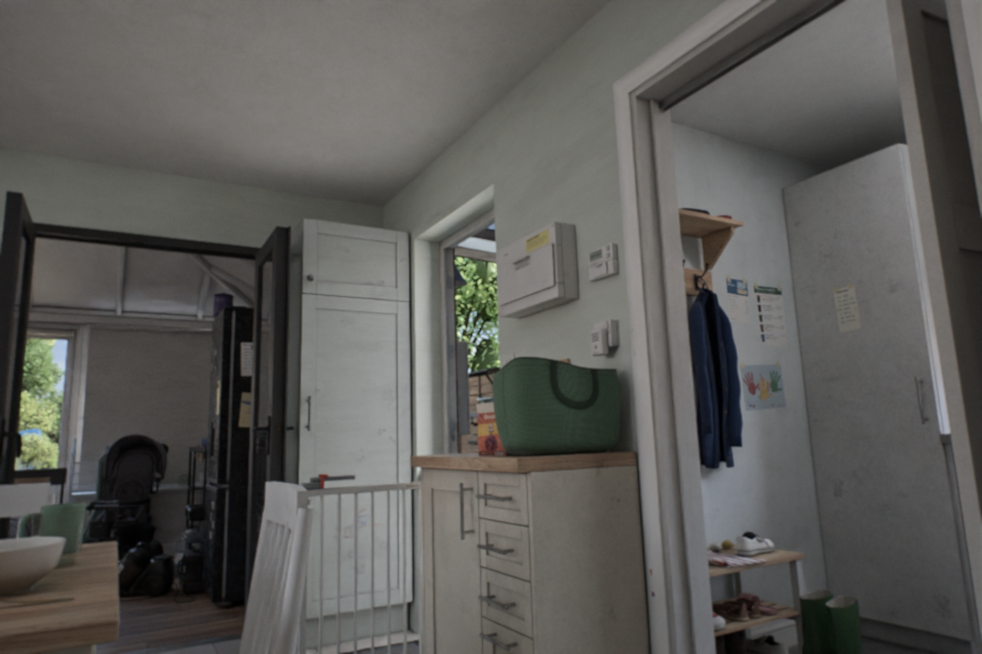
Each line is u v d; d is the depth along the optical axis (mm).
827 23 2354
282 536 1267
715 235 2927
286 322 3066
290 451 3271
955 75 1500
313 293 3279
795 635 2892
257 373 3413
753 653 2543
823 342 3159
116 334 5970
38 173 3153
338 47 2399
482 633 1839
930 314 2797
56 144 3082
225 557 3881
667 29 1947
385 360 3423
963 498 1278
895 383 2856
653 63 1969
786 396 3157
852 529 2984
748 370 3046
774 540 2948
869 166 3012
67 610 850
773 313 3210
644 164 2025
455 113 2915
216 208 3546
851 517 2991
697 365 2755
